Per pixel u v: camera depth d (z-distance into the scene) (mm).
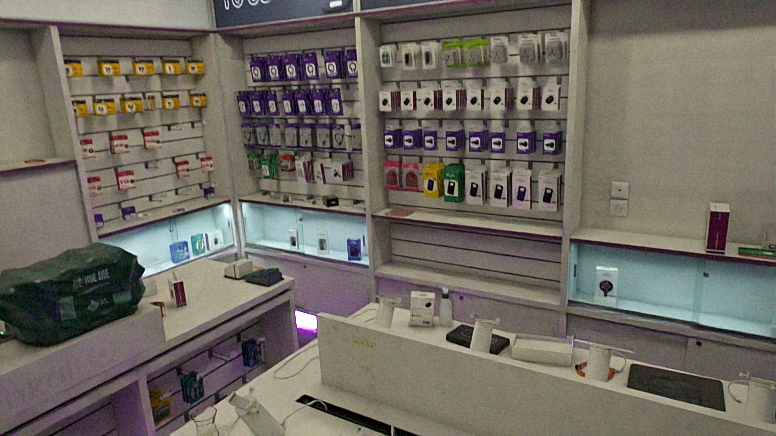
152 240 3738
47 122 3088
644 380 1484
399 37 3227
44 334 1658
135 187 3472
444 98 3002
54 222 2992
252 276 2522
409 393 1385
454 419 1327
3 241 2788
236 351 2390
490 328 1582
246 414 1228
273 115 3750
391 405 1430
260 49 3838
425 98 3063
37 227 2920
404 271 3454
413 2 2894
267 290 2425
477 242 3282
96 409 2036
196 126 3951
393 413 1404
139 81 3538
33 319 1637
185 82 3834
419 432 1325
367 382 1457
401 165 3347
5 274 1688
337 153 3694
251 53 3893
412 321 1875
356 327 1429
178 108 3691
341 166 3514
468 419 1304
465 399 1294
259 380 1587
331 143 3564
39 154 3069
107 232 3235
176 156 3846
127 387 1971
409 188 3294
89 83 3266
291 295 2570
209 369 2469
